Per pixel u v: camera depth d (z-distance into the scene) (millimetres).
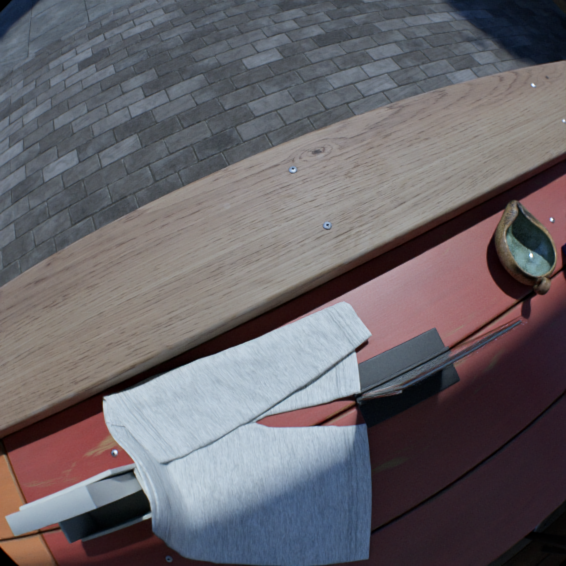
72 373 347
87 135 1685
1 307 369
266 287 374
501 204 458
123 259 385
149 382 380
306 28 1905
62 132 1704
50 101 1795
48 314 367
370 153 422
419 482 357
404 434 374
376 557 331
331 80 1760
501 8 2107
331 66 1794
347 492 353
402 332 408
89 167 1620
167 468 357
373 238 389
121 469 274
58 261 386
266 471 361
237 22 1938
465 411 379
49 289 376
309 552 331
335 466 362
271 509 348
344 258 382
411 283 426
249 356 383
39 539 326
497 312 413
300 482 357
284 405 382
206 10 1997
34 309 368
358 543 334
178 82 1778
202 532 336
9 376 344
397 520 345
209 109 1706
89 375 347
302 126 1662
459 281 426
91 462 364
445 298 420
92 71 1851
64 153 1657
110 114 1728
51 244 1499
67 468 360
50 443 369
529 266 424
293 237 390
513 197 462
